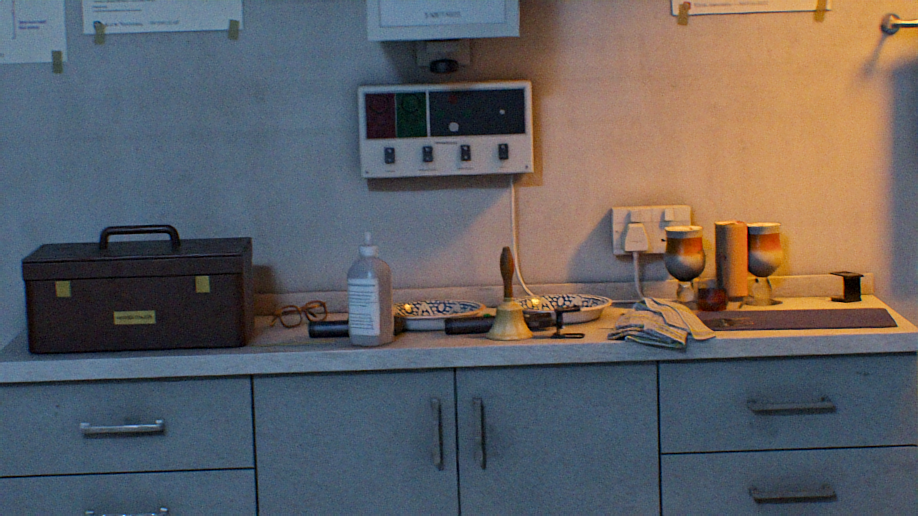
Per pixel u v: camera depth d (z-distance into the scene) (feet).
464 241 14.115
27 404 12.821
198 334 12.906
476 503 12.930
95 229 14.074
